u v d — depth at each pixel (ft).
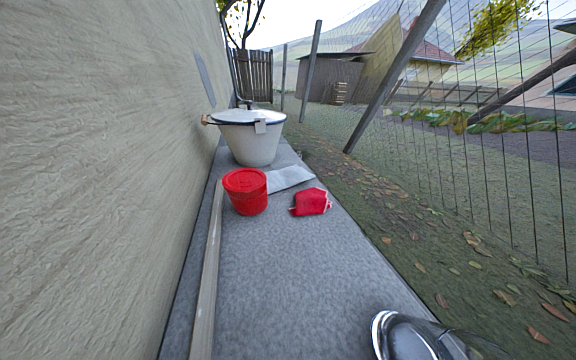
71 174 0.338
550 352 1.539
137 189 0.520
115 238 0.412
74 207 0.333
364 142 7.129
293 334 0.523
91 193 0.373
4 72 0.267
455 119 10.603
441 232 2.785
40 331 0.255
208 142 1.587
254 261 0.728
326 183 3.982
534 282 2.114
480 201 3.654
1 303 0.224
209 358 0.449
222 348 0.488
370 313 0.582
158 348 0.488
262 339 0.509
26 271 0.252
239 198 0.736
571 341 1.617
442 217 3.120
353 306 0.598
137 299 0.445
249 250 0.774
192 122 1.202
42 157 0.296
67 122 0.349
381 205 3.344
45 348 0.257
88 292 0.331
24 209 0.262
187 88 1.229
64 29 0.378
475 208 3.420
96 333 0.332
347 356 0.487
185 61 1.304
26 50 0.301
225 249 0.772
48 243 0.283
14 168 0.259
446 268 2.220
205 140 1.486
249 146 1.240
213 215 0.912
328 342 0.511
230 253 0.756
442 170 4.998
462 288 2.003
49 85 0.328
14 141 0.264
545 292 2.013
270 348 0.493
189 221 0.854
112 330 0.364
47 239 0.283
